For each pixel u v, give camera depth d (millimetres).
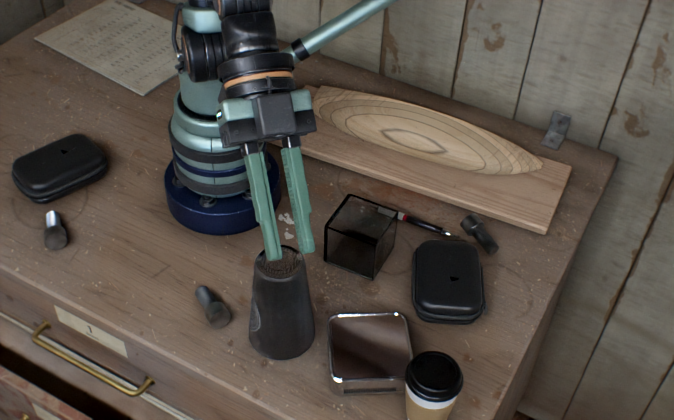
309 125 713
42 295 1110
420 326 1071
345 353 994
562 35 1261
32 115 1369
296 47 1115
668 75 1214
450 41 1374
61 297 1088
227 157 1095
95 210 1209
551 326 1696
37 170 1203
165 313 1073
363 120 1312
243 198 1171
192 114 1077
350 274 1133
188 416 1279
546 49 1290
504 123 1395
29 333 1398
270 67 690
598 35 1230
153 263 1136
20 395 1200
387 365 983
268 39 701
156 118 1374
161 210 1213
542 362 1784
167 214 1208
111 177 1263
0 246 1150
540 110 1369
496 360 1035
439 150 1275
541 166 1288
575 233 1206
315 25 1504
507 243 1186
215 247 1162
